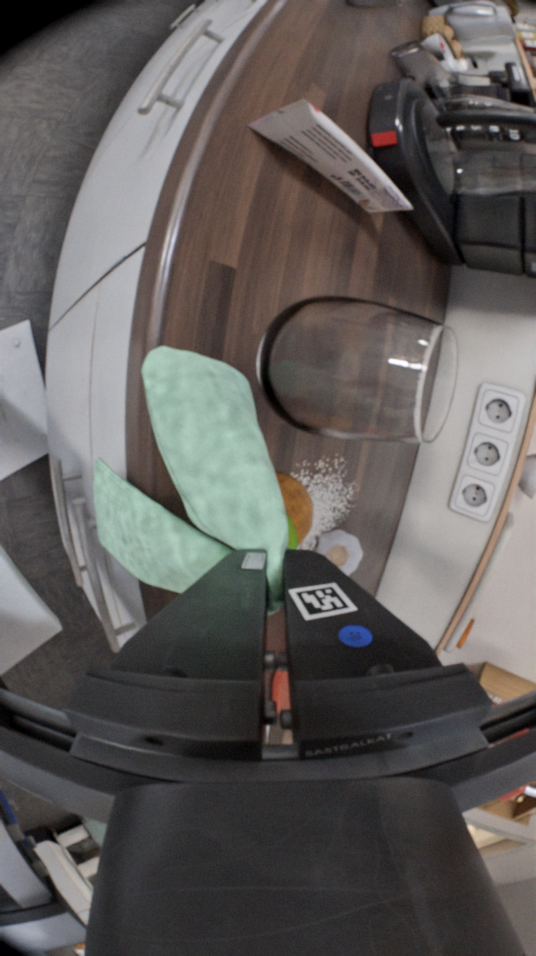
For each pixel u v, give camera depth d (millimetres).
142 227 145
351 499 363
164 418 118
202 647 63
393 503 499
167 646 61
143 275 122
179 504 175
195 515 125
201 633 68
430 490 516
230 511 117
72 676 933
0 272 375
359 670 59
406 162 157
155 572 154
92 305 227
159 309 122
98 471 160
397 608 603
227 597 84
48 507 756
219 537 126
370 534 460
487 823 654
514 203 202
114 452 217
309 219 162
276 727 531
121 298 174
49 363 480
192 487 119
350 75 92
